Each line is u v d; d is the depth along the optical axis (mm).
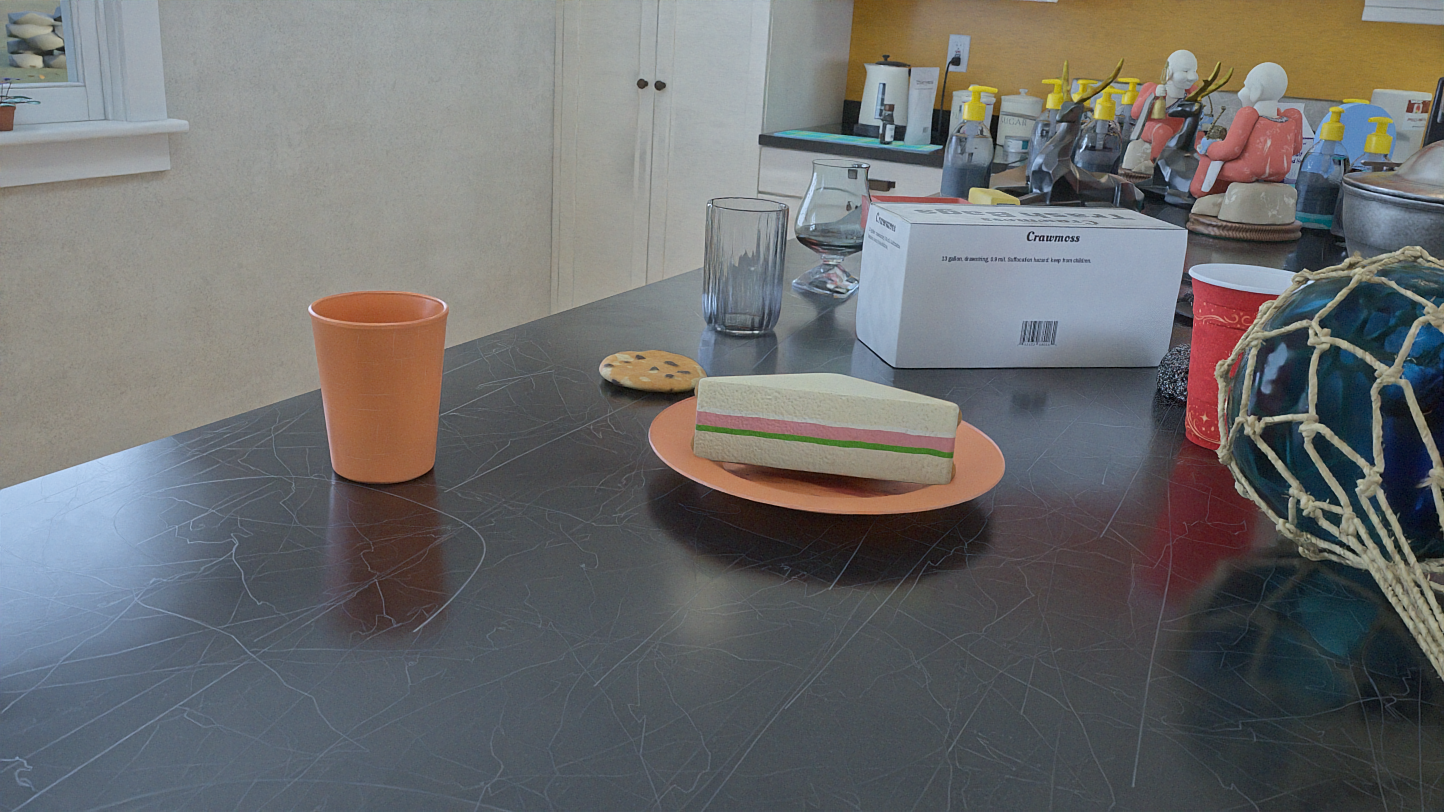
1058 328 923
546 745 431
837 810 407
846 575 574
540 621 515
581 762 423
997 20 3836
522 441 716
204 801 391
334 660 476
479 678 470
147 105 2681
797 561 585
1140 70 3669
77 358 2677
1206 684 499
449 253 3691
